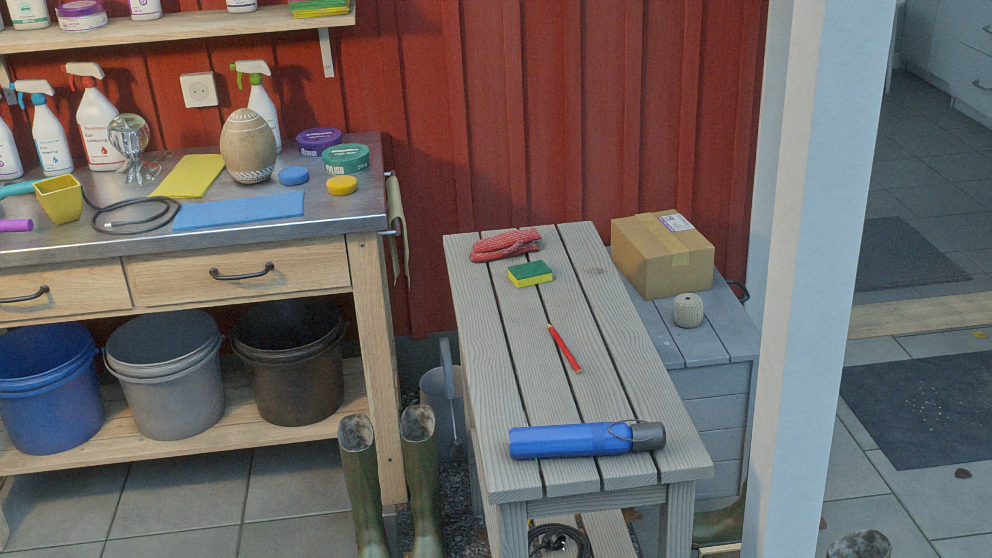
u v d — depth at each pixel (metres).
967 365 3.059
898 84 5.458
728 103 2.783
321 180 2.387
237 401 2.744
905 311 3.357
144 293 2.255
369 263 2.291
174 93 2.586
